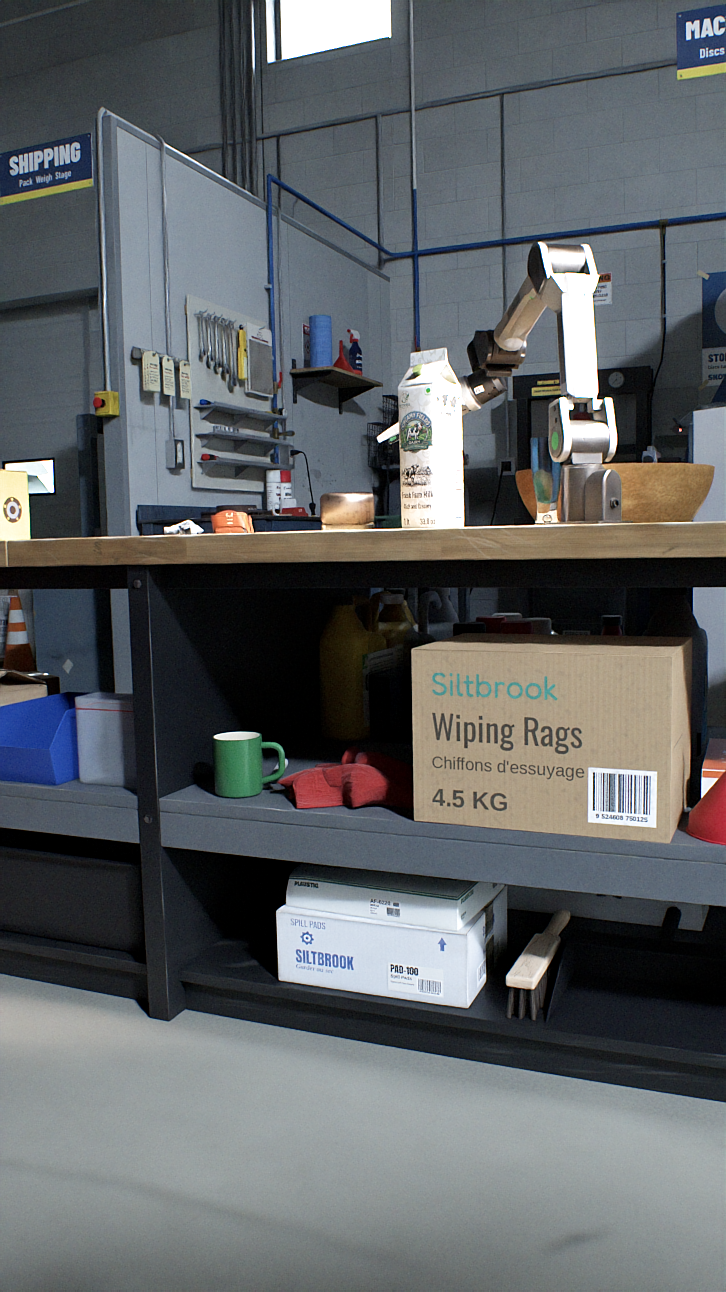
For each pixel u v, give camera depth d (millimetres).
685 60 3027
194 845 1658
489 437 6284
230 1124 1402
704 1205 1198
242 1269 1111
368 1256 1129
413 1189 1249
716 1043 1427
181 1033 1672
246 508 3972
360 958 1621
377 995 1618
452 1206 1214
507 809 1450
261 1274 1103
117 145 3872
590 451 1502
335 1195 1241
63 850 2128
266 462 4954
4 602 6098
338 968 1637
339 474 5795
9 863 1873
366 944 1614
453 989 1567
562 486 1522
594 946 1661
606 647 1450
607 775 1391
